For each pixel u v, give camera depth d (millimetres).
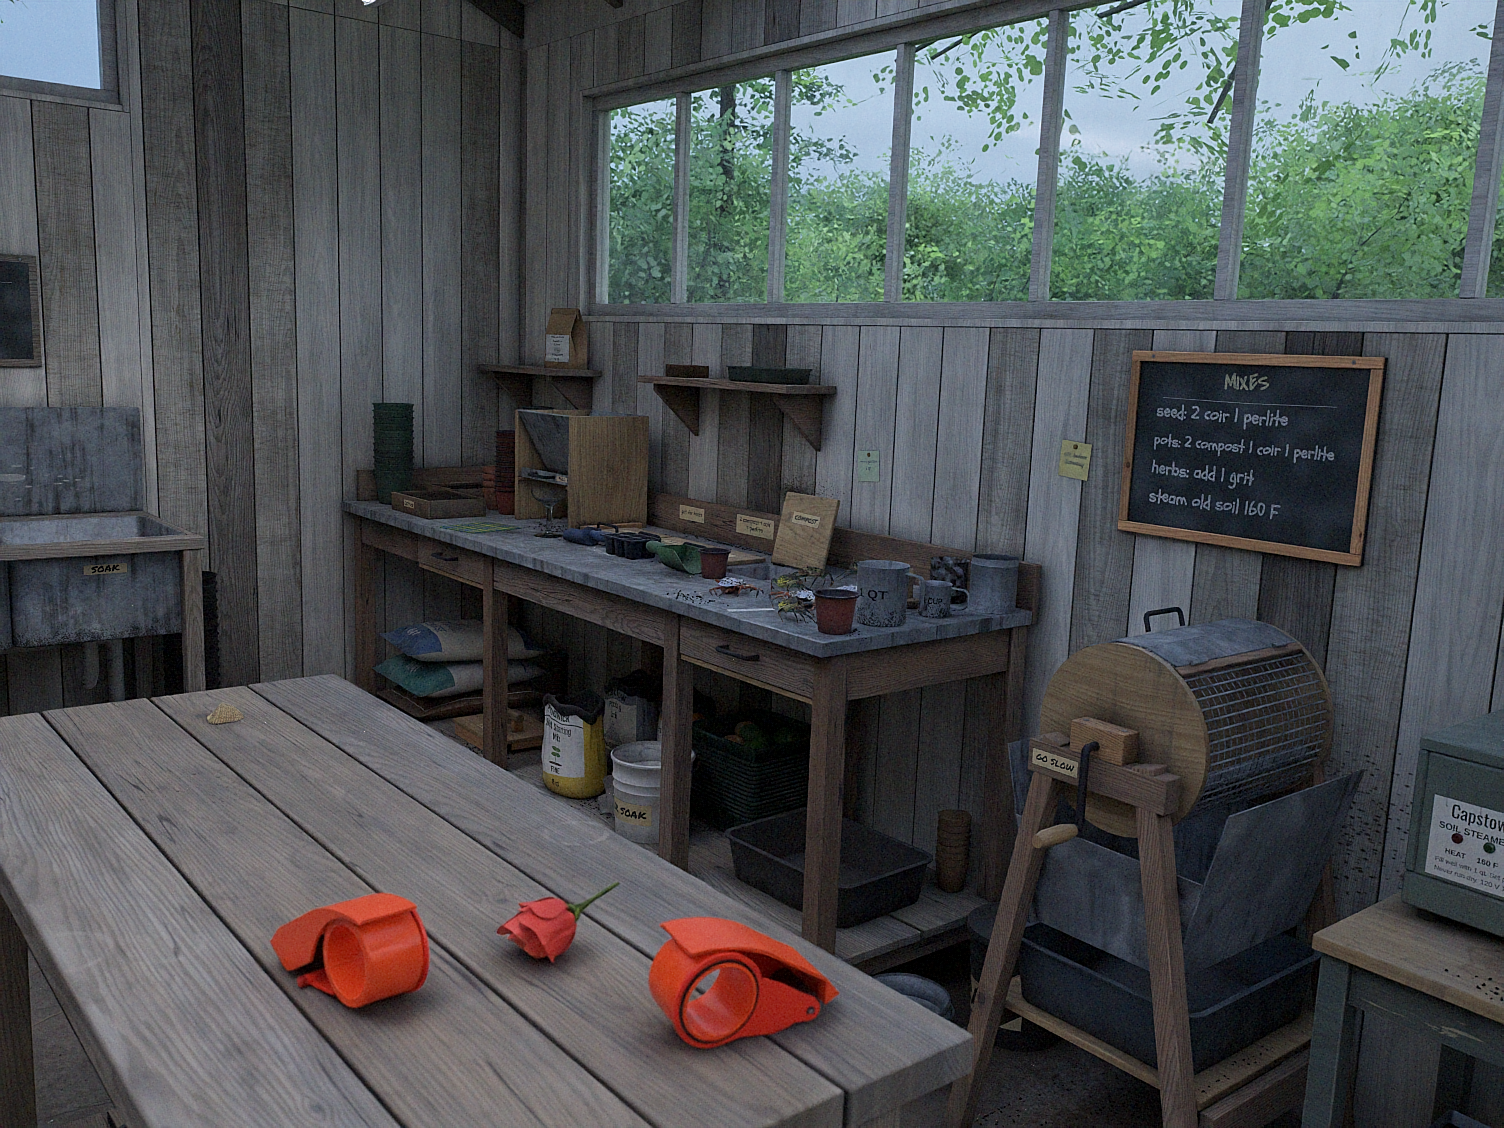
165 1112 931
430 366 4342
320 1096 957
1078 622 2760
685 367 3562
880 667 2556
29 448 3603
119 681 3805
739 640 2684
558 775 3449
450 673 4091
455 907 1282
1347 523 2280
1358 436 2253
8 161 3502
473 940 1213
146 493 3847
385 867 1372
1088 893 2140
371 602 4255
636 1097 970
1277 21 6601
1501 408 2083
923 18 2999
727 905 1310
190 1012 1068
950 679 2693
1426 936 1820
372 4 2900
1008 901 2207
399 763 1707
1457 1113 2031
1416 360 2180
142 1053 1005
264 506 4069
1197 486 2503
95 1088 2407
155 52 3683
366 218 4131
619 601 3029
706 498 3753
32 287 3570
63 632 3245
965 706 3036
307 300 4054
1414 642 2217
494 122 4352
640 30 3831
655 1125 940
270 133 3910
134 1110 944
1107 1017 2133
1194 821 2425
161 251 3771
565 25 4146
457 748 1778
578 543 3497
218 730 1818
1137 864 2047
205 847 1407
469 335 4413
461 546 3557
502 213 4420
